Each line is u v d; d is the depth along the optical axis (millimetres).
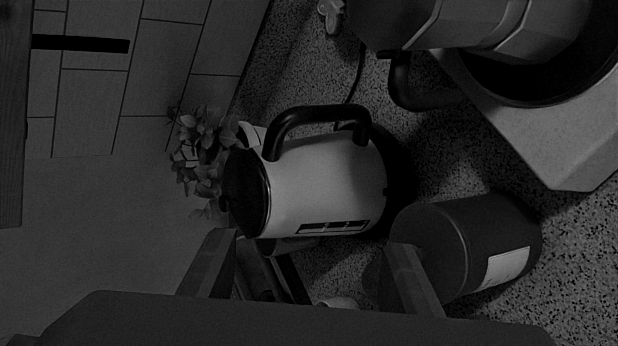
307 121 607
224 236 157
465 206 519
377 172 685
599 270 503
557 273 540
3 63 482
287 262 1126
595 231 504
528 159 476
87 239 1127
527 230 536
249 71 915
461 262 476
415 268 148
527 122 474
